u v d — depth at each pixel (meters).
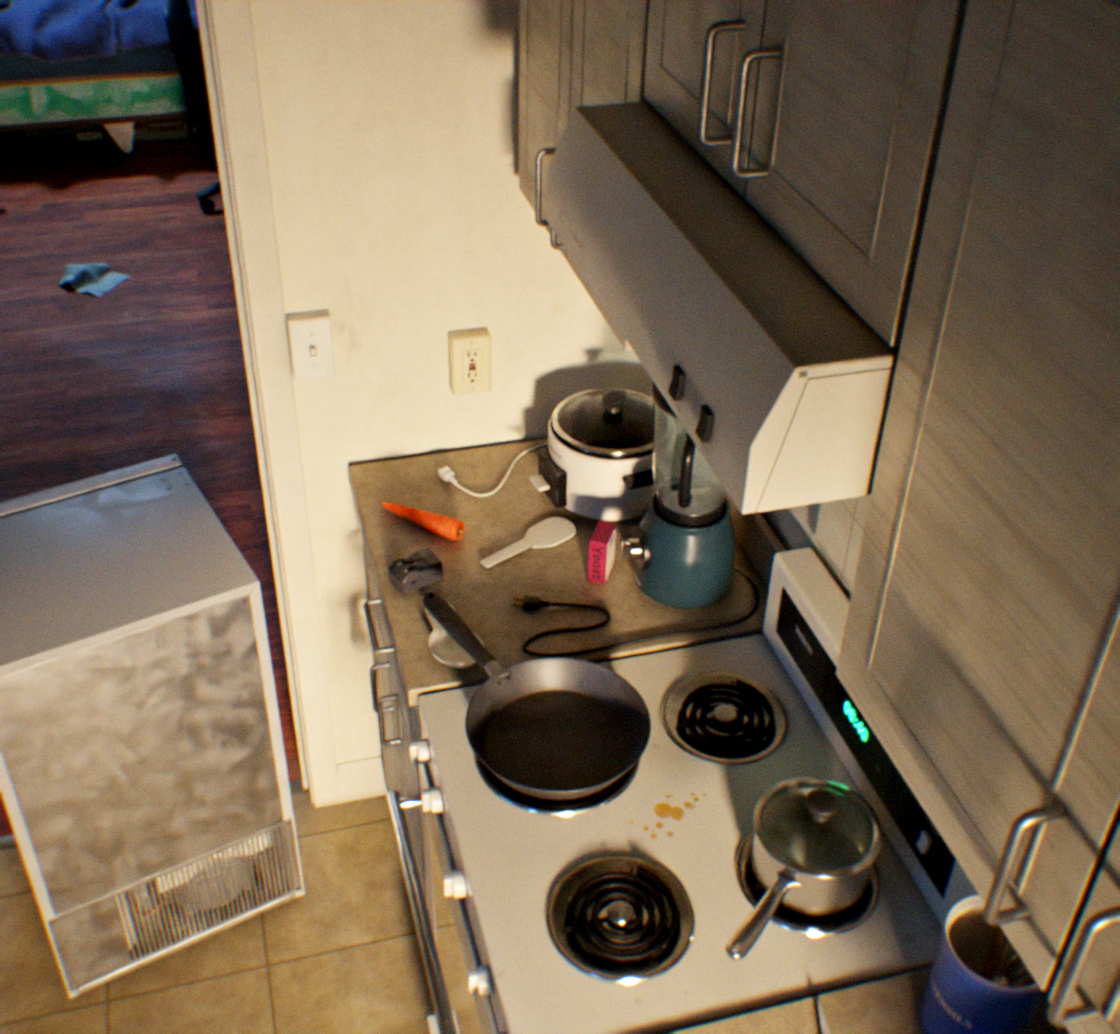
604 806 1.774
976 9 0.853
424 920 1.781
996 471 0.908
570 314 2.384
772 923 1.626
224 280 5.030
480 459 2.443
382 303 2.268
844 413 1.049
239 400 4.319
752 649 2.037
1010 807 0.953
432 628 2.055
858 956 1.590
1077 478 0.821
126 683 2.185
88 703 2.165
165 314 4.796
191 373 4.455
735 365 1.085
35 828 2.243
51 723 2.146
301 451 2.394
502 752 1.827
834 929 1.617
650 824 1.750
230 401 4.312
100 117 5.754
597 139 1.412
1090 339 0.789
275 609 3.466
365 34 2.001
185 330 4.700
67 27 5.535
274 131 2.047
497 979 1.555
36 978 2.557
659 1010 1.525
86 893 2.384
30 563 2.248
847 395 1.039
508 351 2.393
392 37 2.014
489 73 2.088
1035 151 0.815
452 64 2.064
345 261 2.204
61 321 4.737
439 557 2.201
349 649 2.697
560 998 1.535
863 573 1.128
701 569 2.048
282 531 2.467
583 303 2.378
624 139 1.403
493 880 1.671
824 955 1.590
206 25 1.976
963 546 0.964
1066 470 0.831
